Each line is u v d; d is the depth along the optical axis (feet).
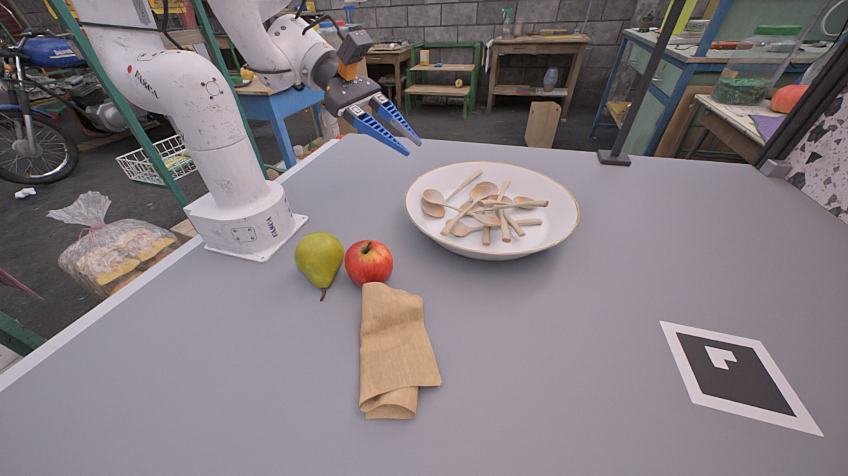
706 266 1.355
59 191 7.367
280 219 1.564
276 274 1.445
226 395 0.998
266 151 8.825
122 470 0.846
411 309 1.141
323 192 2.064
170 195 6.931
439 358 1.066
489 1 9.842
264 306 1.291
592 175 2.077
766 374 0.969
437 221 1.666
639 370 0.999
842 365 0.981
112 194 7.098
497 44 9.218
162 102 1.155
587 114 10.125
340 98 1.481
